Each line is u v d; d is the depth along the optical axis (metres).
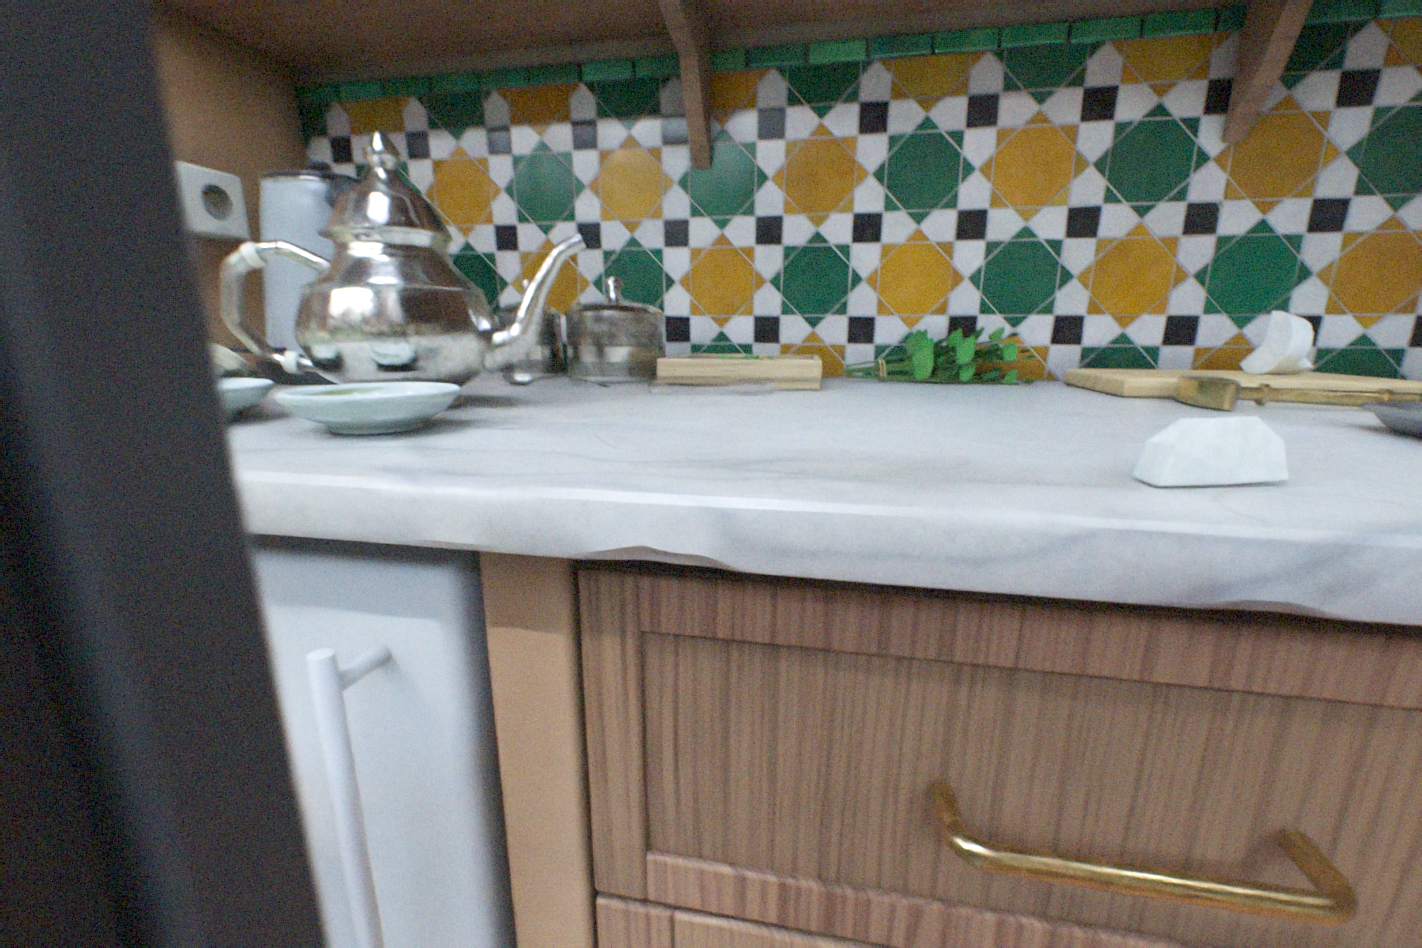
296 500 0.264
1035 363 0.749
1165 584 0.202
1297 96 0.639
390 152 0.439
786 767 0.305
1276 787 0.260
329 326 0.409
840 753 0.298
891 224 0.744
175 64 0.699
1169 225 0.688
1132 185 0.686
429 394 0.348
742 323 0.807
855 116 0.724
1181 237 0.690
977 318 0.751
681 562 0.242
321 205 0.648
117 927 0.061
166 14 0.688
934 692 0.280
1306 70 0.633
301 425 0.390
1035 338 0.743
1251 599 0.198
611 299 0.711
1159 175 0.679
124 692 0.054
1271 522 0.198
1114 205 0.695
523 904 0.357
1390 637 0.233
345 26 0.726
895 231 0.745
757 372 0.630
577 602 0.309
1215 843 0.271
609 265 0.823
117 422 0.051
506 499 0.245
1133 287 0.710
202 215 0.698
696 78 0.692
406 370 0.429
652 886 0.333
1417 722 0.243
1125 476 0.259
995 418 0.430
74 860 0.058
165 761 0.057
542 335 0.743
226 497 0.061
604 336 0.685
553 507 0.240
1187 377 0.516
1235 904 0.229
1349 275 0.668
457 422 0.404
